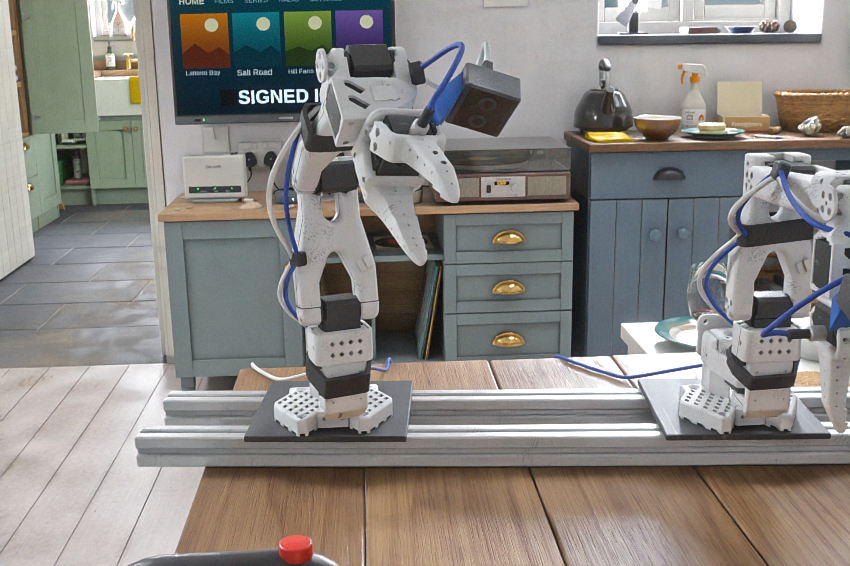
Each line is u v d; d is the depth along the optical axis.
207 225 3.052
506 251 3.124
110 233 5.968
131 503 2.519
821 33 3.428
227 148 3.400
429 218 3.479
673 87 3.443
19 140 5.146
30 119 5.971
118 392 3.307
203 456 0.920
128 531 2.376
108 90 6.729
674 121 3.069
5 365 3.596
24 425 3.036
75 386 3.369
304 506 0.845
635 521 0.809
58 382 3.410
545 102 3.431
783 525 0.796
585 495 0.856
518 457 0.910
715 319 0.956
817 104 3.233
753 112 3.384
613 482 0.879
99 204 6.995
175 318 3.117
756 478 0.880
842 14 3.413
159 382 3.396
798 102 3.248
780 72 3.450
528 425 0.930
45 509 2.492
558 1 3.351
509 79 0.701
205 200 3.203
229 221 3.053
